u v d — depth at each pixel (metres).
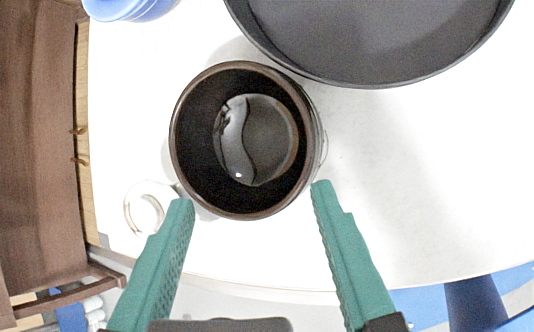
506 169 0.179
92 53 0.421
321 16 0.284
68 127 1.394
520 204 0.162
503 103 0.195
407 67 0.238
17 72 1.214
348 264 0.088
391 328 0.053
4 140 1.061
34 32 1.346
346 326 0.069
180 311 0.967
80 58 1.581
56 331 1.032
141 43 0.380
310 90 0.276
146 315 0.073
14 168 1.059
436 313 0.579
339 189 0.240
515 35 0.202
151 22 0.381
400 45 0.246
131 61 0.381
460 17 0.226
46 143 1.253
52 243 1.071
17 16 1.271
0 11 1.189
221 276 0.260
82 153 1.419
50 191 1.181
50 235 1.082
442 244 0.185
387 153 0.231
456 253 0.176
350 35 0.268
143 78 0.366
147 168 0.333
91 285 0.982
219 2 0.342
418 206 0.206
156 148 0.334
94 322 1.013
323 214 0.124
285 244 0.245
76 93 1.535
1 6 1.198
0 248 0.837
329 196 0.137
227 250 0.266
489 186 0.182
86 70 1.534
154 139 0.338
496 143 0.190
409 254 0.195
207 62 0.331
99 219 0.348
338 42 0.271
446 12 0.233
